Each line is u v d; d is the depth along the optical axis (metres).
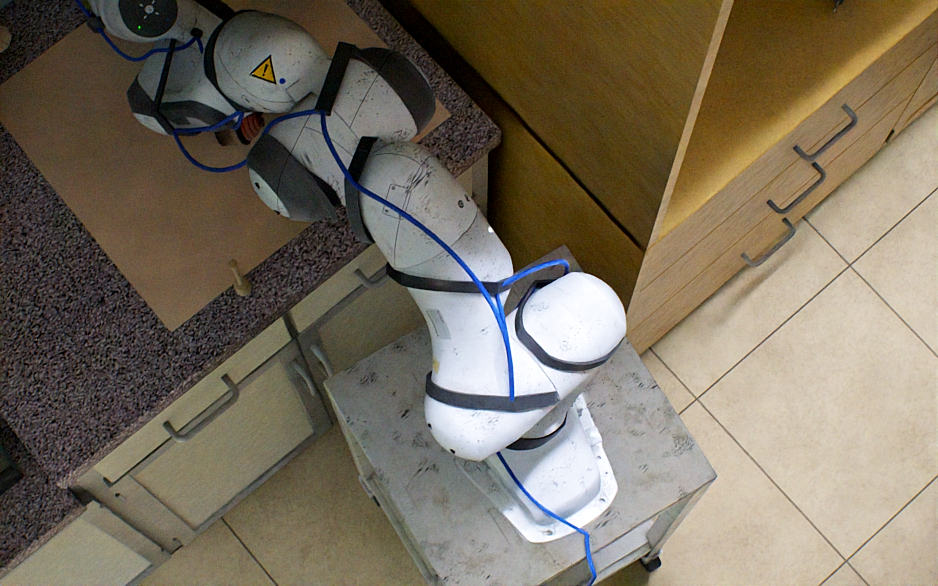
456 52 2.200
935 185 3.012
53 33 2.193
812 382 2.894
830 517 2.817
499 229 2.683
